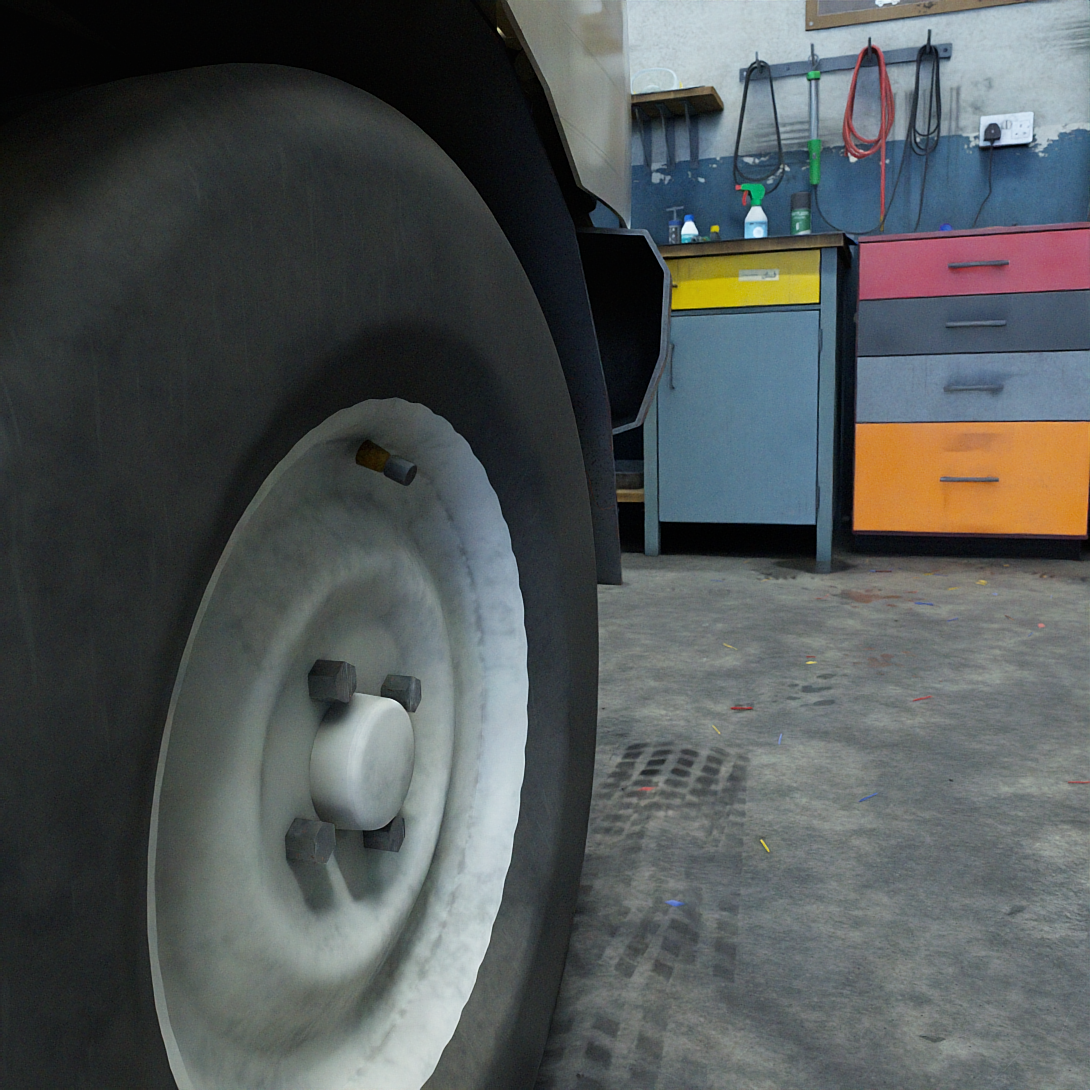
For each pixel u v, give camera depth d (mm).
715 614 2233
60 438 272
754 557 2910
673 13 3285
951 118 3073
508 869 672
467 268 529
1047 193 3023
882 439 2821
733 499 2877
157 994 348
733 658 1884
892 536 2900
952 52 3042
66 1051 280
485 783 684
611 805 1252
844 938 943
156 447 308
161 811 398
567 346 816
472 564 658
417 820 598
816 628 2086
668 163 3363
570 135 657
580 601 742
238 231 343
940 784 1286
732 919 982
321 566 480
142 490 303
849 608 2254
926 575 2589
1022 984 864
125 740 299
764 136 3258
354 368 433
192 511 325
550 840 700
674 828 1184
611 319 1148
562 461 692
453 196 510
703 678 1765
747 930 962
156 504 309
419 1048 568
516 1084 638
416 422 533
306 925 489
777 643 1980
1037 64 2974
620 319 1130
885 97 3123
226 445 341
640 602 2372
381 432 525
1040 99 2987
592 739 784
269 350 363
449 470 595
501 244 574
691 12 3267
